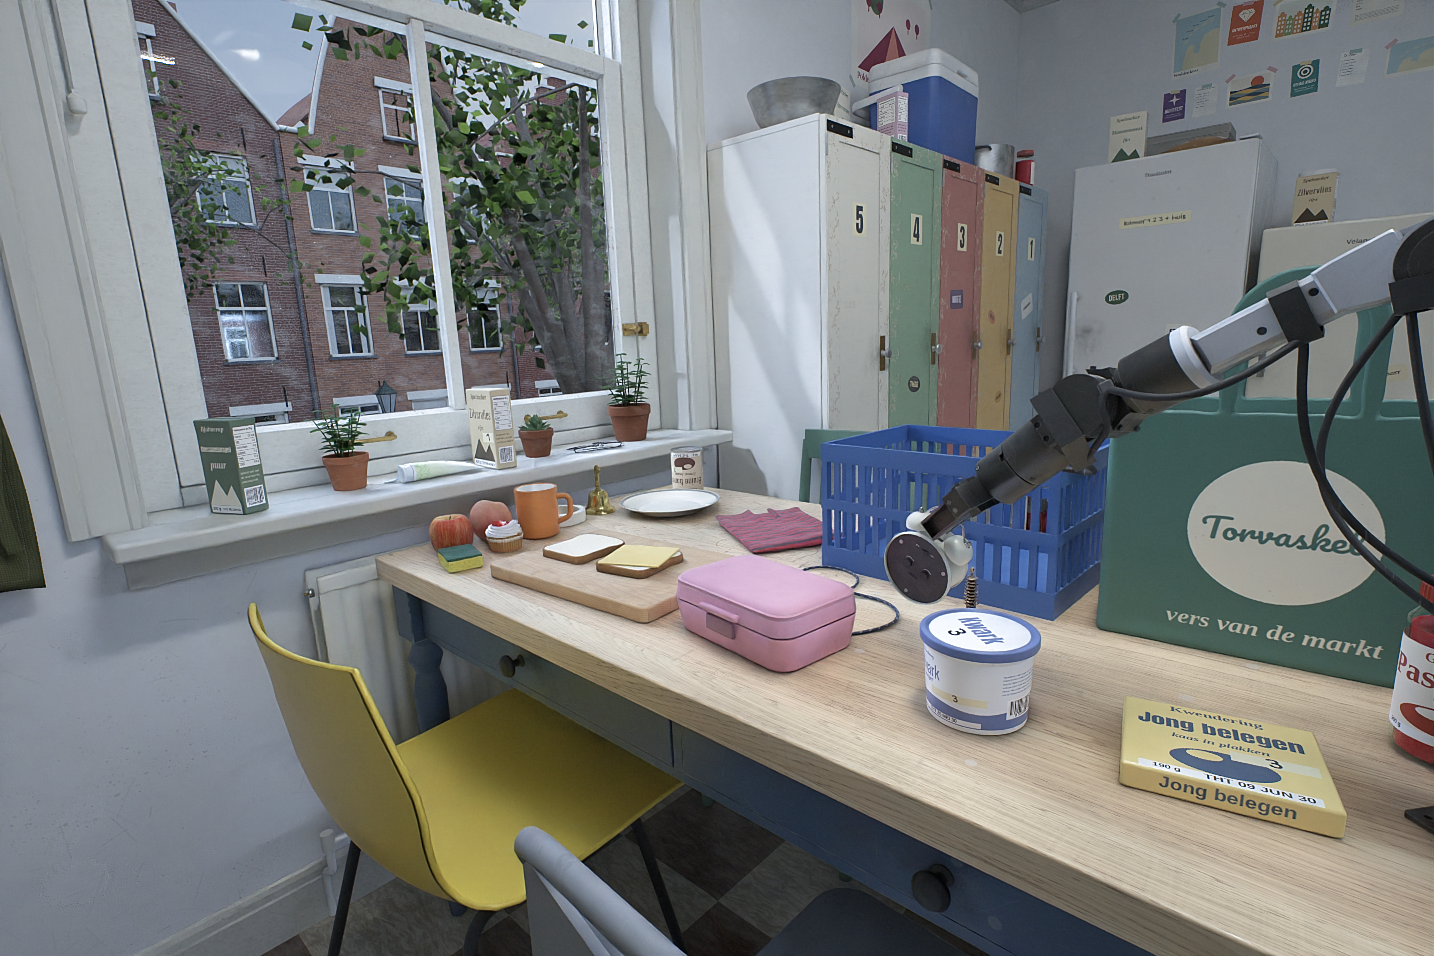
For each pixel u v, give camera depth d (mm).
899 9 2667
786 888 1464
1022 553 1142
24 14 994
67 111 1133
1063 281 3538
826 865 1523
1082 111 3354
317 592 1333
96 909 1174
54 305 1049
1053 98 3427
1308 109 2822
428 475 1470
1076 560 936
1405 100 2639
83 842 1152
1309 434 543
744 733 693
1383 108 2681
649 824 1674
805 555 1196
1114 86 3250
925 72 2243
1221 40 2966
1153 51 3129
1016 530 905
